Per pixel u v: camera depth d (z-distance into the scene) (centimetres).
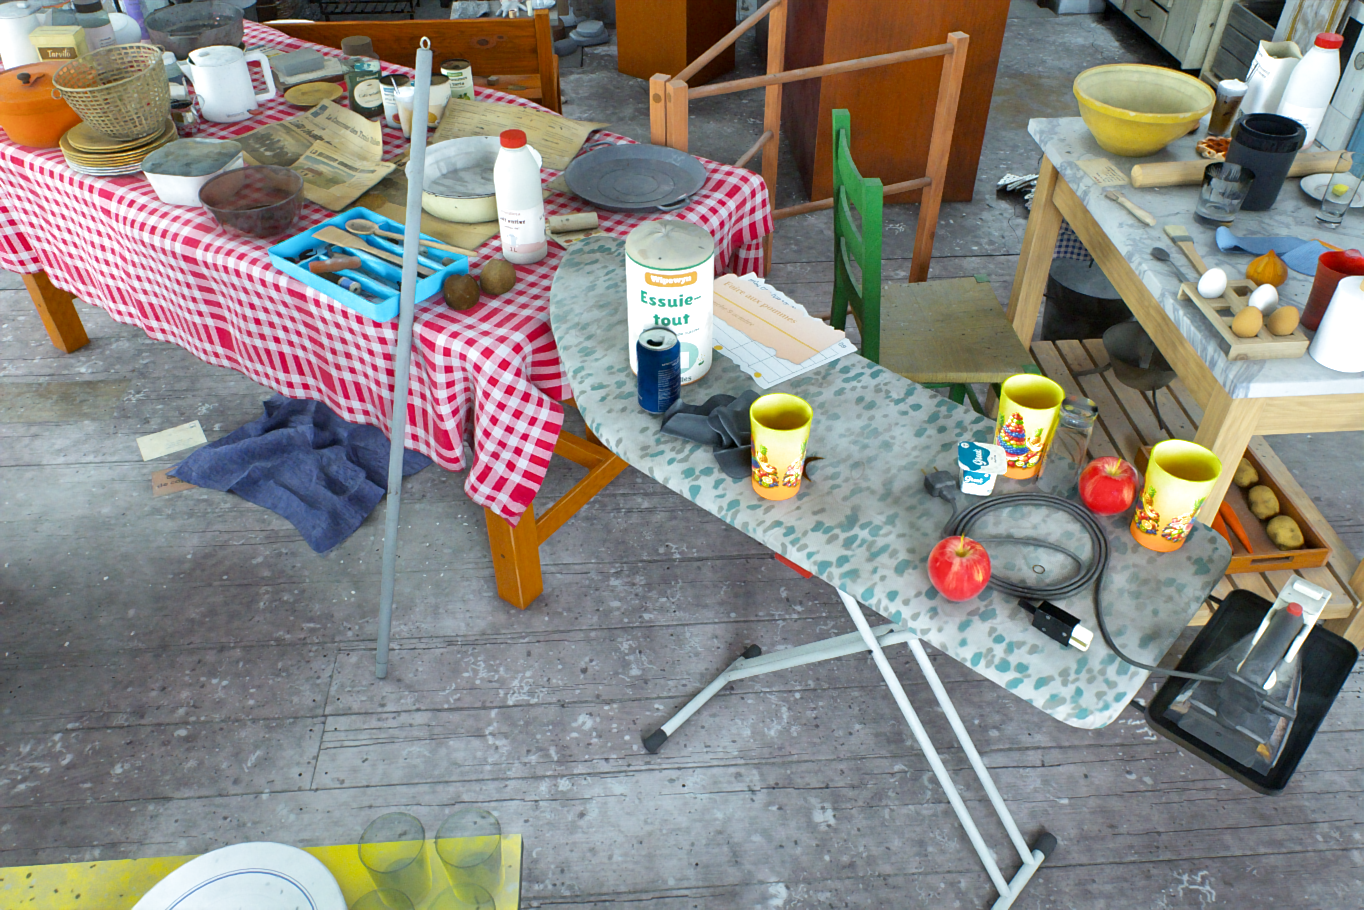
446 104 254.8
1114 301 289.3
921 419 155.3
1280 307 185.4
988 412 294.2
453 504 267.3
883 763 210.1
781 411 140.9
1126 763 210.2
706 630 236.1
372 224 210.8
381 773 208.6
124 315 256.6
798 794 205.0
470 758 211.1
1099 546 135.5
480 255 211.4
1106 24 535.8
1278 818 201.2
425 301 198.0
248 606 241.8
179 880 114.3
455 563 251.7
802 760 210.9
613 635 235.0
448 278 196.2
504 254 209.5
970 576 123.6
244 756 211.7
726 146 428.1
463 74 259.4
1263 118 209.1
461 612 240.2
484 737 214.8
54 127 245.1
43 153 244.4
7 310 336.0
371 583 247.1
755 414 139.0
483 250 212.9
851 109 365.7
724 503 141.9
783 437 134.1
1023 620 126.1
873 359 230.6
